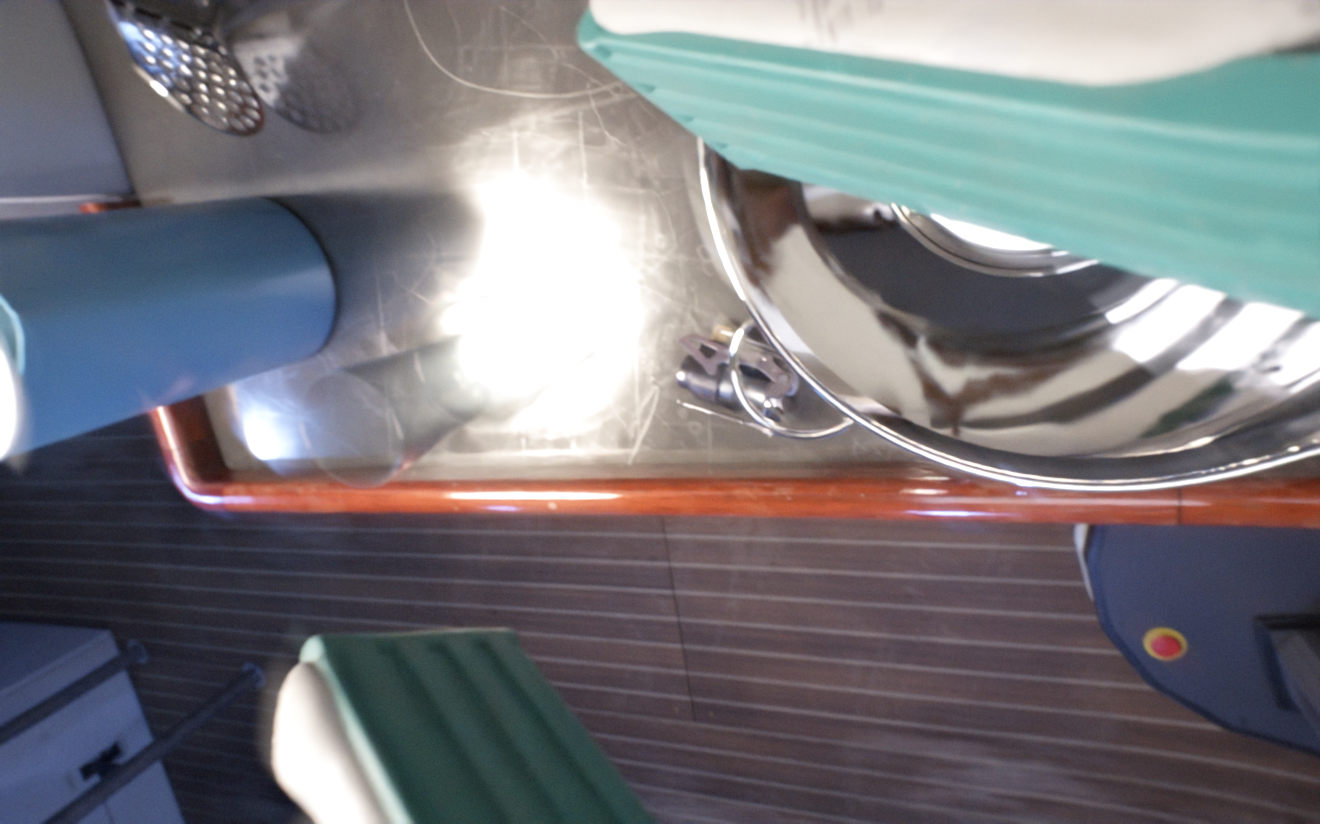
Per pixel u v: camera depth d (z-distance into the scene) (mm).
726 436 492
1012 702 1448
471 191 502
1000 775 1503
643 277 478
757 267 260
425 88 491
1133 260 52
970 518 420
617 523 1637
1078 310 336
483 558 1800
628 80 68
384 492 565
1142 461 231
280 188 555
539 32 454
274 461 644
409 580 1906
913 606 1457
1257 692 1043
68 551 2381
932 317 330
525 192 489
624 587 1682
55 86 561
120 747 2465
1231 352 257
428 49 482
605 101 453
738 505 465
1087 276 364
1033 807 1500
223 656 2270
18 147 538
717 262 459
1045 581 1356
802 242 296
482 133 487
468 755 68
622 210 470
